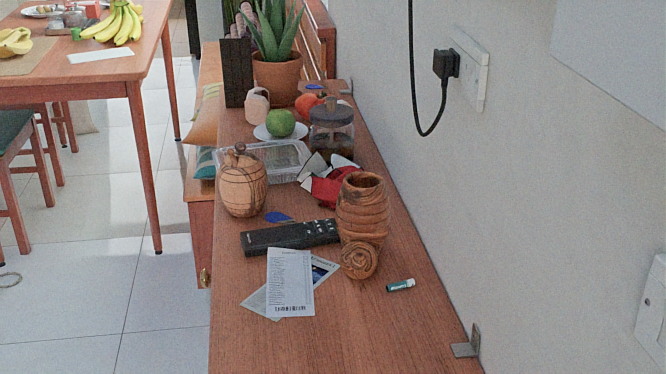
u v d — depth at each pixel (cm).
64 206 288.6
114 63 224.7
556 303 60.0
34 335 213.6
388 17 120.7
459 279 88.7
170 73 331.6
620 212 48.5
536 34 60.3
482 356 81.5
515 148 66.9
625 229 48.0
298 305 91.6
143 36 255.2
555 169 58.4
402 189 119.0
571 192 55.8
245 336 86.1
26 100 219.9
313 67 211.4
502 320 73.9
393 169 125.4
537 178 62.2
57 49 240.4
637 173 46.0
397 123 119.4
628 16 29.0
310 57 218.8
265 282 96.5
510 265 70.4
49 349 207.6
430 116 97.4
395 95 119.4
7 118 258.7
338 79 177.1
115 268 246.5
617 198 48.8
